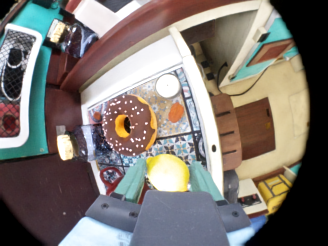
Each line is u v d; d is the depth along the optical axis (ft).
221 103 1.112
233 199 1.066
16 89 0.417
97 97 0.817
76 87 0.857
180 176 0.332
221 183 0.318
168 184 0.327
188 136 0.458
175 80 0.452
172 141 0.497
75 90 0.905
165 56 0.522
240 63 1.110
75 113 0.881
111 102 0.548
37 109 0.594
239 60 1.017
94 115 0.783
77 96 0.939
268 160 1.517
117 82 0.700
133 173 0.308
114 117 0.549
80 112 0.931
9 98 0.343
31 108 0.550
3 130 0.281
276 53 0.599
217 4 0.276
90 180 0.799
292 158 0.933
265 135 1.686
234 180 1.138
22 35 0.380
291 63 0.984
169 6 0.321
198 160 0.428
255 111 1.913
